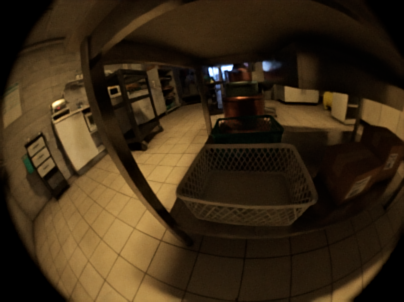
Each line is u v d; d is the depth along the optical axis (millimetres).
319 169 358
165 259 363
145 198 242
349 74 152
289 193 335
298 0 66
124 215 590
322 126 1184
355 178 159
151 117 2689
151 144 1565
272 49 457
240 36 307
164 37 235
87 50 90
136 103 2271
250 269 289
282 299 117
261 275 251
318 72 198
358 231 161
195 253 393
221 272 300
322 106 2016
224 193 411
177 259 366
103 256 296
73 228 379
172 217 336
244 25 220
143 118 2428
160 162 1122
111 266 259
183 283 260
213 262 347
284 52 259
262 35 285
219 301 178
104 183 907
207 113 789
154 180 894
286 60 265
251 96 849
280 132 474
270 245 361
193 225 319
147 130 1517
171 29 201
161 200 705
